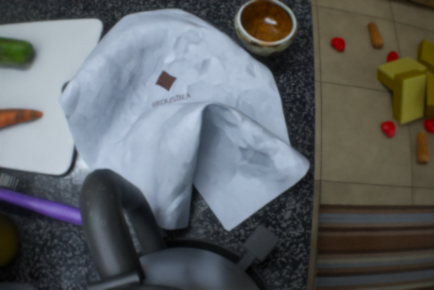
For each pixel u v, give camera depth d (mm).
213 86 421
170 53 414
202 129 393
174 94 430
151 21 397
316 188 1251
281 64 450
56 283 368
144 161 378
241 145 368
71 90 357
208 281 205
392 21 1482
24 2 492
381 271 1150
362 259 1166
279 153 359
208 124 383
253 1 417
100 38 457
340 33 1450
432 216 1205
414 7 1518
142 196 308
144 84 423
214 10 476
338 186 1253
